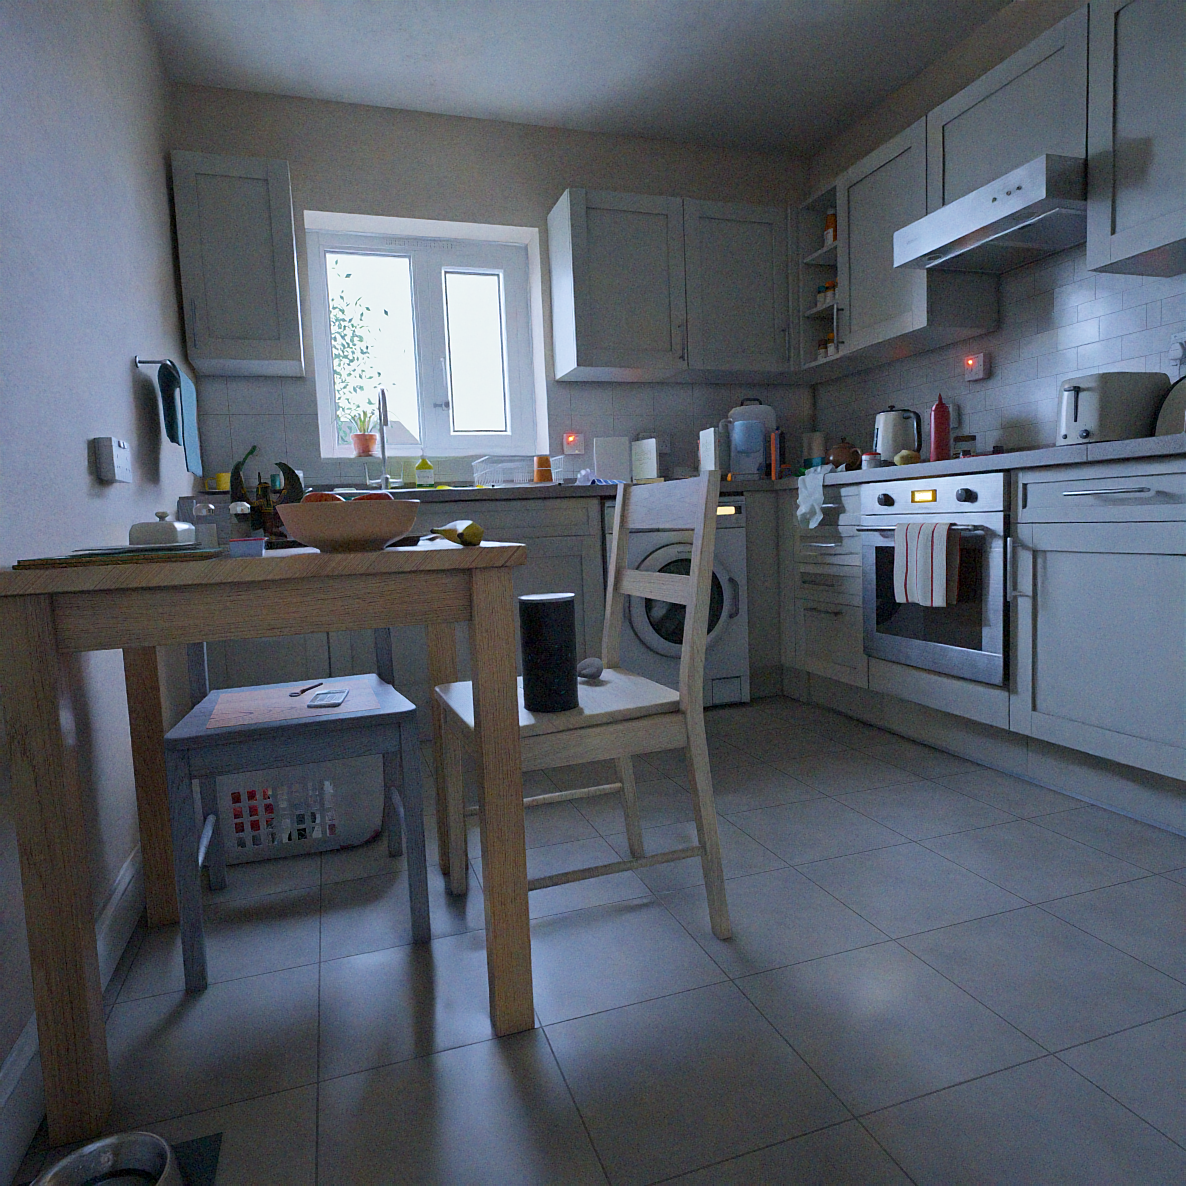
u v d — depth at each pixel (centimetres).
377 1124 104.0
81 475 151.7
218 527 170.7
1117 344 241.3
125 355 194.0
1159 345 229.3
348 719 140.2
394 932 153.2
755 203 374.1
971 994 126.2
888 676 265.1
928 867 171.1
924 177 269.5
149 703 156.3
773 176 376.1
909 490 246.5
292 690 165.7
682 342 328.3
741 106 330.9
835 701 305.2
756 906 157.4
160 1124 105.6
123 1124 105.9
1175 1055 110.5
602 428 356.9
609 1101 106.4
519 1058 115.7
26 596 97.2
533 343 362.4
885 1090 106.2
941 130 261.0
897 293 286.8
